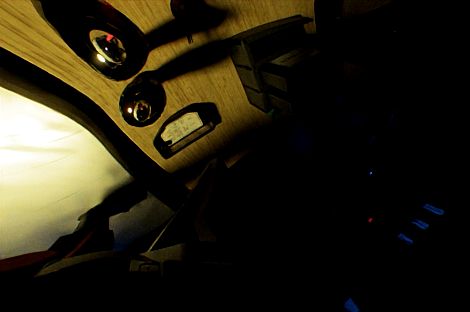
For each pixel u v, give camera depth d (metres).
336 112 2.662
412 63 1.149
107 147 0.273
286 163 2.579
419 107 4.444
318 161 3.378
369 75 1.540
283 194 2.281
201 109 0.276
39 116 0.189
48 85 0.503
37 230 0.272
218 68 0.263
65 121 0.201
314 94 0.256
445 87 4.228
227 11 0.199
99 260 0.214
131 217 0.400
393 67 1.381
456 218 3.062
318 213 2.057
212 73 0.263
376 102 1.711
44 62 0.137
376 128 5.114
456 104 4.312
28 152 0.204
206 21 0.196
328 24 1.396
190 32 0.177
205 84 0.268
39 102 0.184
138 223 0.429
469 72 3.721
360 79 1.727
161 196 0.470
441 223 3.051
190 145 0.322
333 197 2.007
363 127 4.466
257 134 0.415
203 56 0.235
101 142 0.253
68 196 0.260
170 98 0.246
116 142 0.859
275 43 0.270
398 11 1.403
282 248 0.065
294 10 0.251
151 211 0.438
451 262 2.709
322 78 0.259
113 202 0.335
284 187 2.338
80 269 0.199
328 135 2.964
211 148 0.358
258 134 0.417
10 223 0.248
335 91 2.270
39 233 0.277
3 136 0.190
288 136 2.192
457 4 1.270
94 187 0.281
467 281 2.604
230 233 0.052
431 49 1.108
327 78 0.252
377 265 2.910
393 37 1.492
